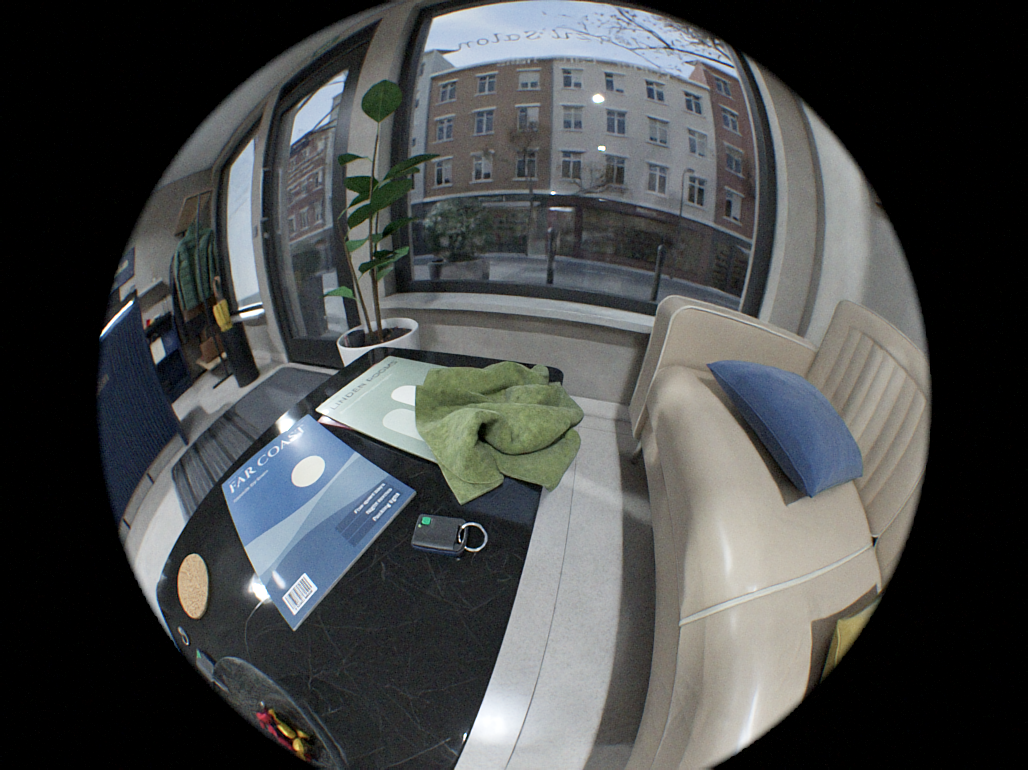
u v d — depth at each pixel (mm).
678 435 410
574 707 252
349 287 1041
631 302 866
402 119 571
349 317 1143
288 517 200
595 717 219
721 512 245
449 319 1005
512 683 313
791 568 133
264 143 455
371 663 108
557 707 256
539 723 221
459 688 105
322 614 131
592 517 683
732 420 368
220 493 191
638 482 784
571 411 331
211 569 100
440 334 1055
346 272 996
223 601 80
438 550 201
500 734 195
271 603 116
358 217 482
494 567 200
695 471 328
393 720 65
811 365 405
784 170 261
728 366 394
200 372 1398
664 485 471
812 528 160
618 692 268
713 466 301
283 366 1440
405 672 109
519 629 427
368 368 496
